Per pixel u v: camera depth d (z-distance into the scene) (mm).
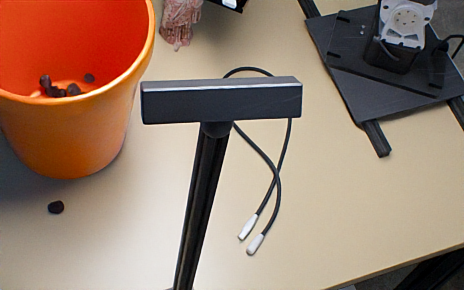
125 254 1047
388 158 1186
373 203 1140
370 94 1215
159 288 1027
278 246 1083
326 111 1219
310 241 1093
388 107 1206
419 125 1228
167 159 1135
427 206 1149
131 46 1036
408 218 1134
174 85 532
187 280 897
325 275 1068
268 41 1280
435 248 1113
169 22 1195
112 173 1111
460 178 1184
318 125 1202
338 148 1184
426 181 1173
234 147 1161
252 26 1293
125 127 1059
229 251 1069
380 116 1196
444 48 1275
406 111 1239
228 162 1146
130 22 1009
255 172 1142
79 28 1084
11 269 1015
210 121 539
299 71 1255
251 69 1237
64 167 1043
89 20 1066
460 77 1258
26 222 1053
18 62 1092
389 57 1185
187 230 769
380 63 1224
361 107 1199
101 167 1097
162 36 1257
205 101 532
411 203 1148
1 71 1062
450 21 2589
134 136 1149
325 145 1184
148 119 529
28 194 1076
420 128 1225
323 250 1088
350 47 1249
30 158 1033
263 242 1083
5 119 931
